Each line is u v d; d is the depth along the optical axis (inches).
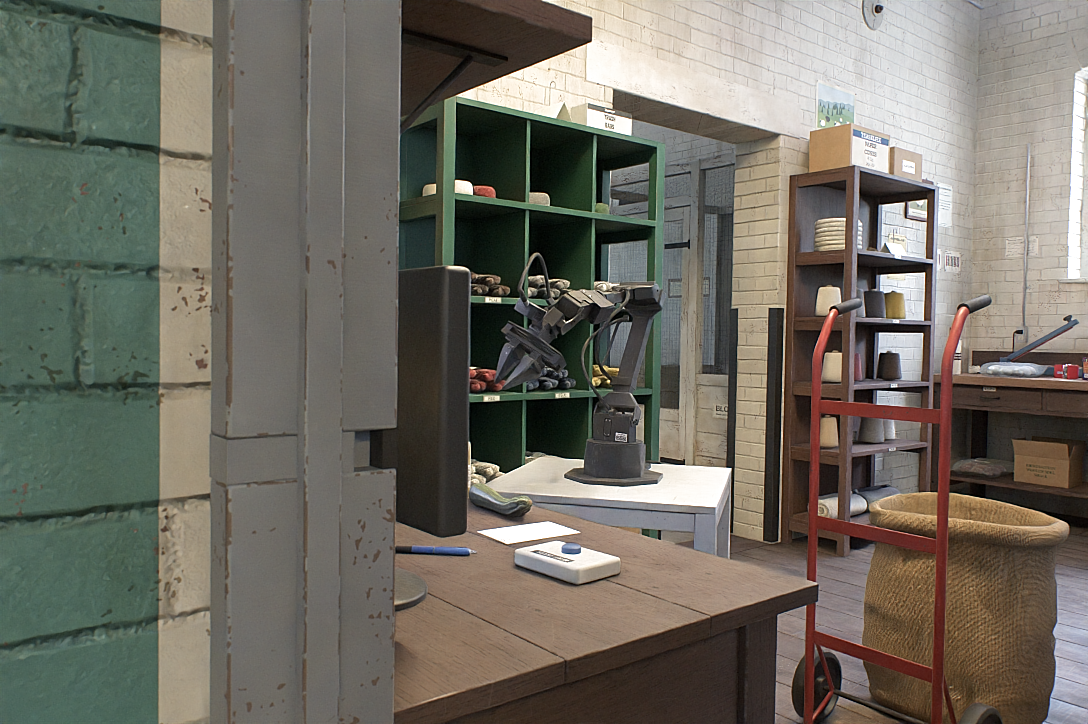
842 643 86.37
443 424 32.27
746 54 163.96
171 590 21.31
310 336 21.28
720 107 159.27
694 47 154.47
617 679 35.11
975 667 87.29
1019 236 217.49
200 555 21.74
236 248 20.58
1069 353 207.81
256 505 21.11
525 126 114.41
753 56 165.34
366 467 23.60
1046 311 212.61
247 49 20.59
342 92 21.60
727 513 77.72
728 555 77.84
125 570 20.62
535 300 115.12
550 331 64.37
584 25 30.85
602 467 70.18
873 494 181.94
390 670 23.68
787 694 100.64
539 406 132.09
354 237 22.54
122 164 20.26
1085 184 212.59
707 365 290.91
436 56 32.99
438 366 32.29
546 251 130.48
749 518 178.68
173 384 21.17
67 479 19.71
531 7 29.29
